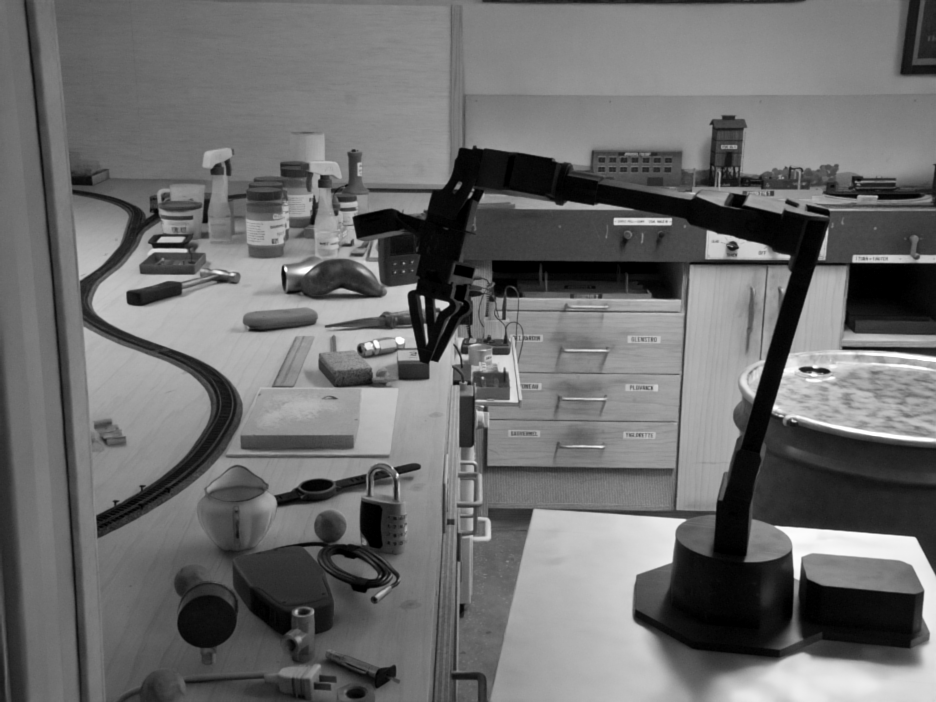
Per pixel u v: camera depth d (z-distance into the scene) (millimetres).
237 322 2341
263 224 2918
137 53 4142
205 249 3042
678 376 3813
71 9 4108
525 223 3674
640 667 1247
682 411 3843
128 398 1881
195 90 4171
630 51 4151
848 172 4243
